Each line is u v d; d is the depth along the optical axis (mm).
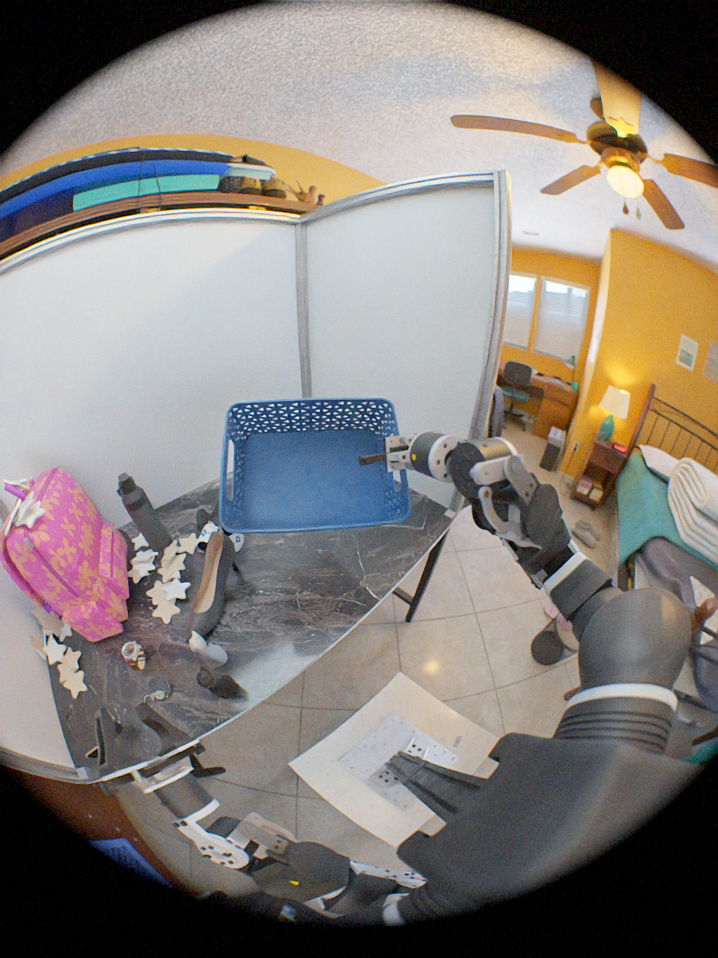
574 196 746
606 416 1650
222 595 496
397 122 562
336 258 683
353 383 870
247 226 582
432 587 1369
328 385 964
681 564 528
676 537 644
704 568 435
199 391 740
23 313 218
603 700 67
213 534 512
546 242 1830
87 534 377
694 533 543
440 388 653
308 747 650
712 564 409
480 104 295
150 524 562
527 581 1325
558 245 1769
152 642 386
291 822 312
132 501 507
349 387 891
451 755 378
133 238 368
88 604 314
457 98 298
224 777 449
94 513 447
